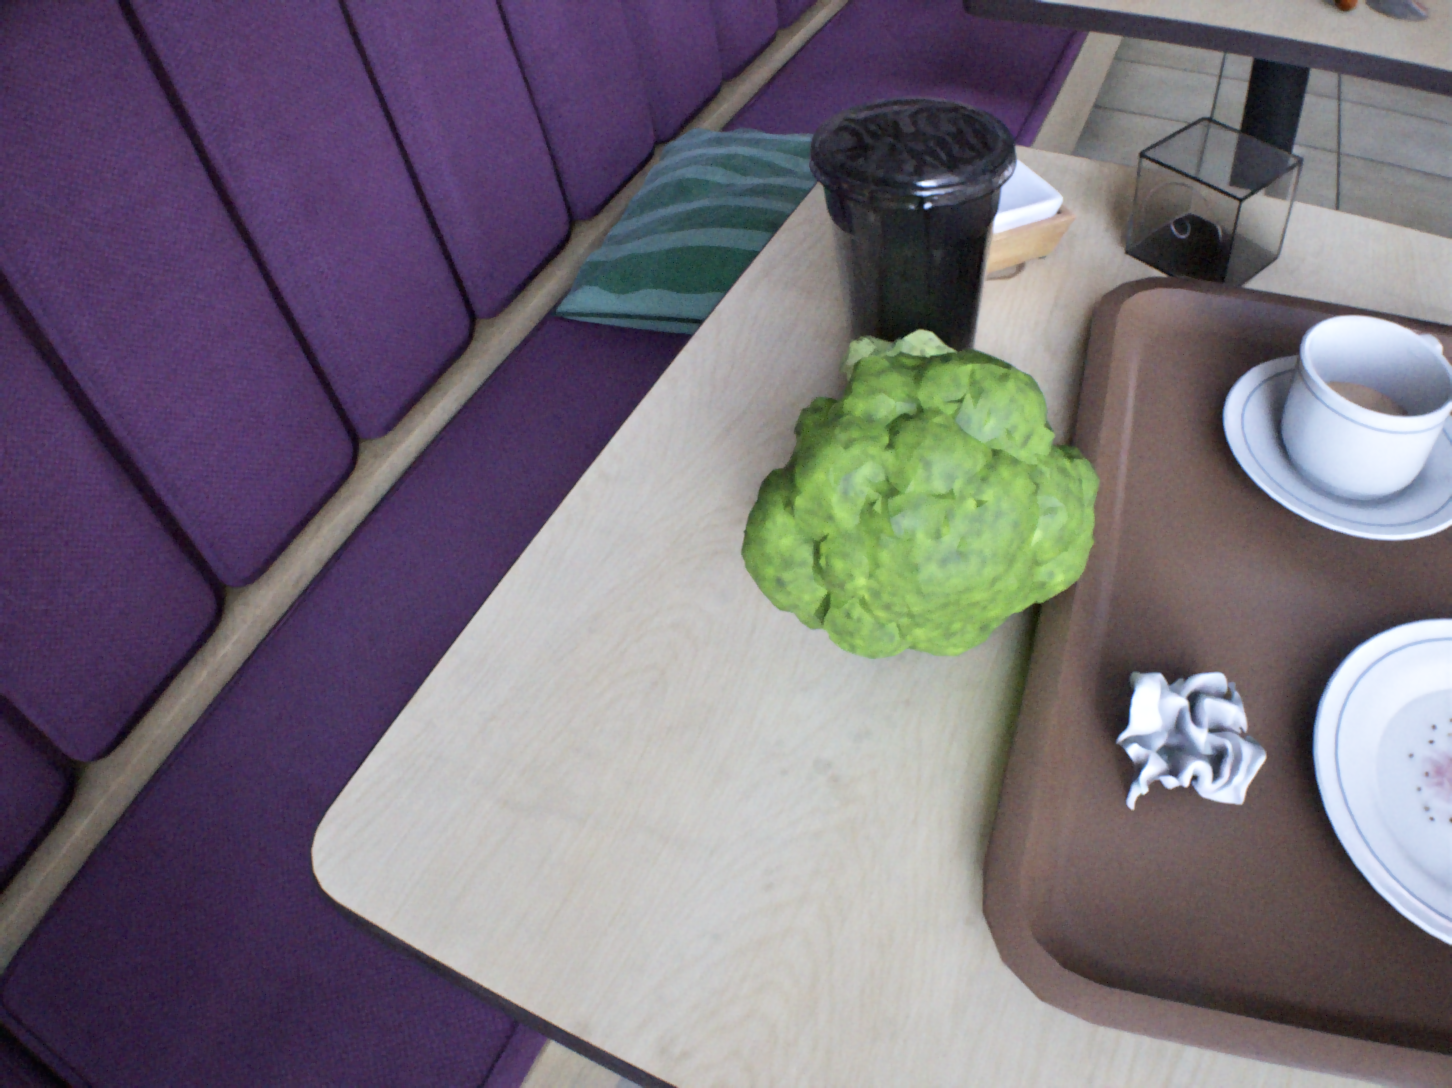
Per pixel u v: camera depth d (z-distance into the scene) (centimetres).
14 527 70.7
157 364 79.2
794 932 40.1
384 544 97.2
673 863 42.7
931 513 39.5
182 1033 67.5
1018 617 48.8
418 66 96.4
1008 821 39.8
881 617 42.0
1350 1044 31.8
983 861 41.0
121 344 75.7
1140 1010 34.1
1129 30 95.6
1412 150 208.2
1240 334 59.6
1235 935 36.9
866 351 51.9
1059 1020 36.3
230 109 80.0
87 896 76.1
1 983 71.8
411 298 101.7
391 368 101.4
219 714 87.2
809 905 40.8
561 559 54.7
